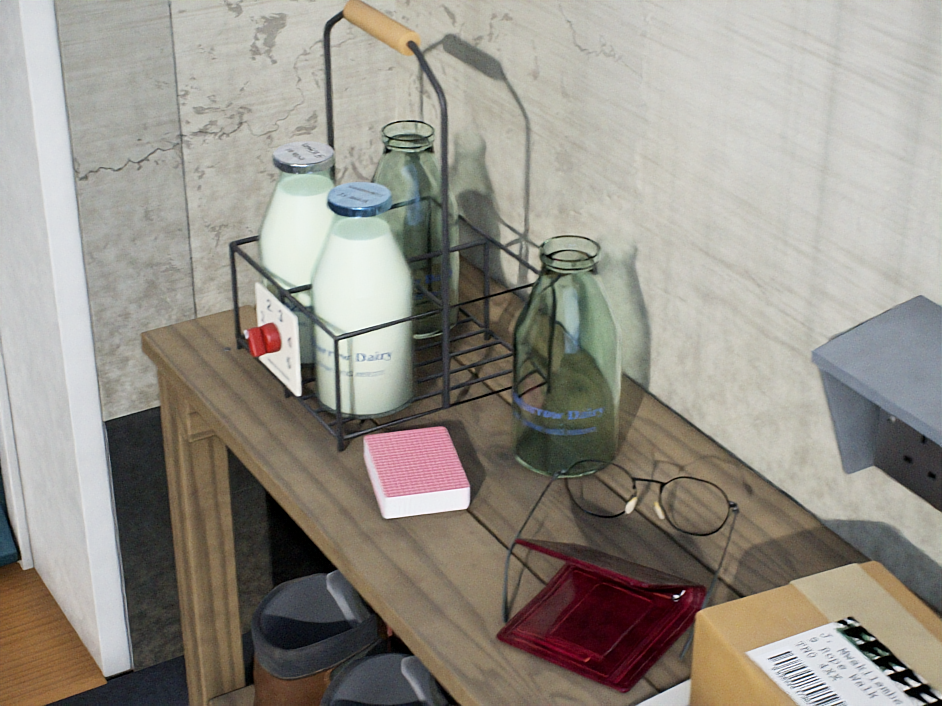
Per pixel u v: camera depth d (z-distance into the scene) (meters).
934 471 1.136
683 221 1.378
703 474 1.360
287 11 1.644
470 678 1.150
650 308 1.449
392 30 1.326
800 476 1.329
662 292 1.428
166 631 1.871
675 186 1.375
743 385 1.363
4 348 1.879
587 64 1.439
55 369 1.716
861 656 1.029
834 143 1.202
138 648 1.861
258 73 1.656
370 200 1.341
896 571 1.259
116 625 1.841
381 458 1.342
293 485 1.346
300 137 1.708
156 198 1.651
